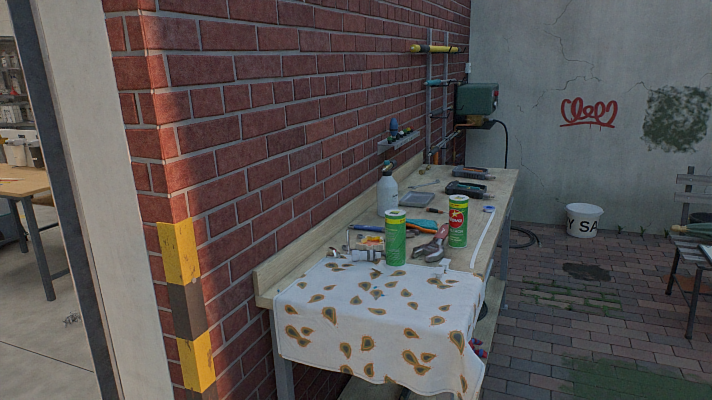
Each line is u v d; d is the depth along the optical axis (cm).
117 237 109.9
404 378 119.5
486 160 436.4
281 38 133.7
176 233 101.3
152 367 119.2
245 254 126.3
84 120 102.8
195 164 105.5
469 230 175.8
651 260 348.4
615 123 385.5
